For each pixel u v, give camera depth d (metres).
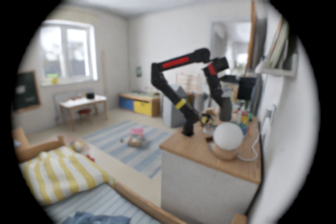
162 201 0.758
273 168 0.374
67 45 2.603
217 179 0.517
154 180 1.400
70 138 2.131
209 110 1.046
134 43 3.618
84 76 3.095
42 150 1.154
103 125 2.695
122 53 3.666
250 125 0.881
